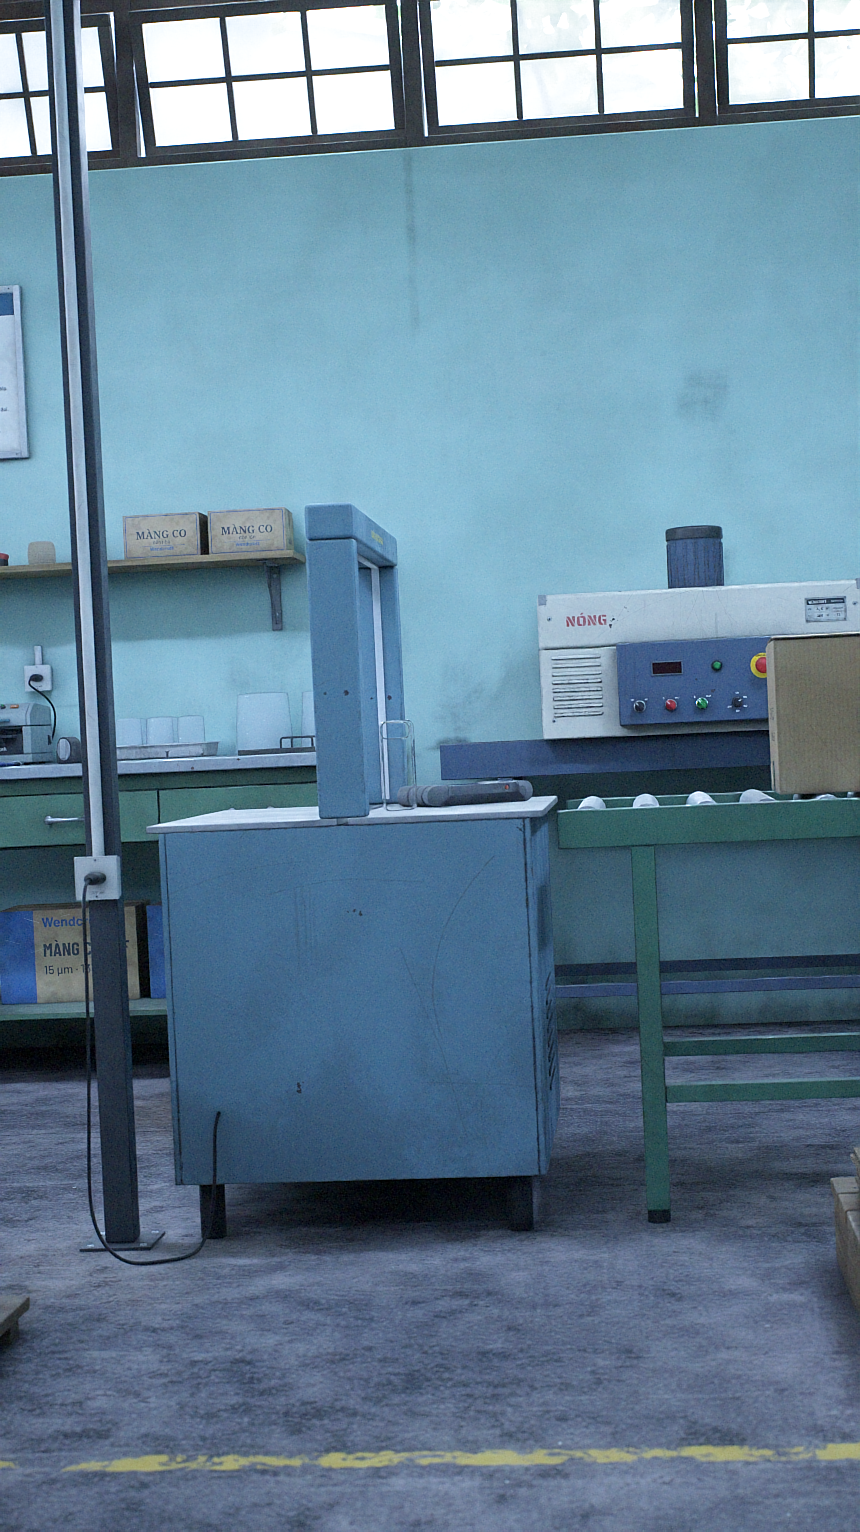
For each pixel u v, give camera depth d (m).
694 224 6.057
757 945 6.086
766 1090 3.682
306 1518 2.379
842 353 6.028
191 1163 3.701
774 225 6.037
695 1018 6.107
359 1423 2.699
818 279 6.030
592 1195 3.949
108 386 6.219
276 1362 2.981
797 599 5.403
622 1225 3.701
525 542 6.120
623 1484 2.439
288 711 6.193
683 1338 3.005
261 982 3.683
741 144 6.041
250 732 6.204
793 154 6.028
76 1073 5.737
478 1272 3.426
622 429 6.088
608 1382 2.820
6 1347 3.120
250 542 5.980
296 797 5.443
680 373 6.070
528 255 6.101
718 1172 4.098
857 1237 2.996
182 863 3.690
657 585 6.089
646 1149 3.699
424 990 3.657
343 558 3.654
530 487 6.115
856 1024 5.967
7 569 6.011
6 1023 6.288
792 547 6.053
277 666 6.193
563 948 6.136
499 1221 3.775
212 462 6.196
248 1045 3.687
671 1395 2.753
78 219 3.687
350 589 3.654
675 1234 3.618
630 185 6.071
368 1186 4.120
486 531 6.130
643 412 6.082
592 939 6.128
